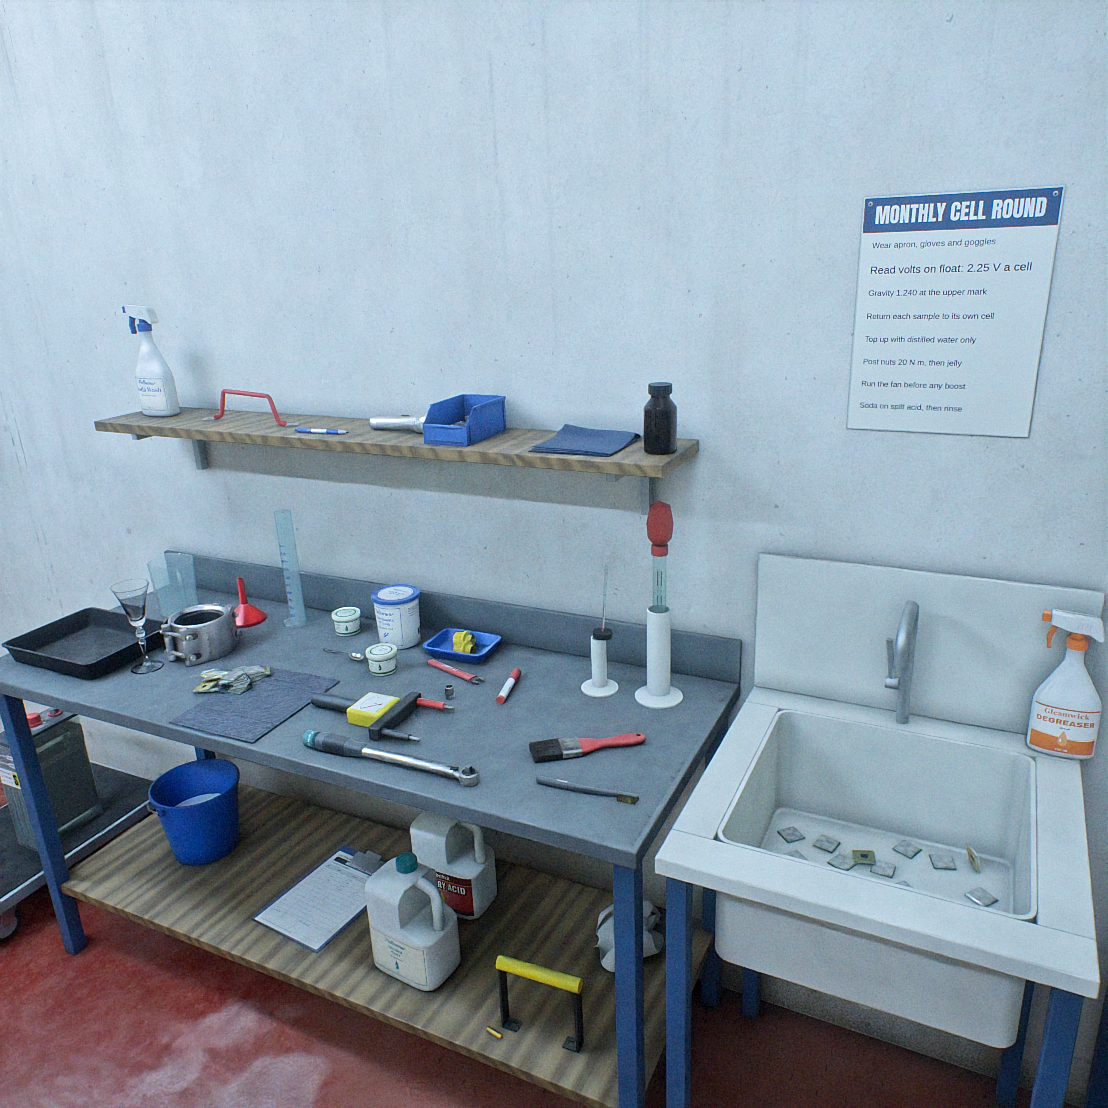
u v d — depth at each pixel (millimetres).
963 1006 1358
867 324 1619
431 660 2090
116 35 2144
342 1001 2007
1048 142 1424
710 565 1910
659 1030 1885
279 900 2296
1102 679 1643
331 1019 2226
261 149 2069
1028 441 1570
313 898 2297
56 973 2410
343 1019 2224
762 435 1771
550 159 1780
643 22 1626
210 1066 2117
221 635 2165
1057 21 1373
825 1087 2001
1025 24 1390
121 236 2343
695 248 1712
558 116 1746
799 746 1846
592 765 1674
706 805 1546
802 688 1884
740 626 1925
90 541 2810
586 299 1840
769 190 1622
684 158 1669
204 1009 2273
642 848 1463
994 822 1716
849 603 1781
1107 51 1359
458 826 2188
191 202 2207
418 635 2202
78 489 2753
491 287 1925
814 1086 2004
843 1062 2057
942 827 1766
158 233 2285
